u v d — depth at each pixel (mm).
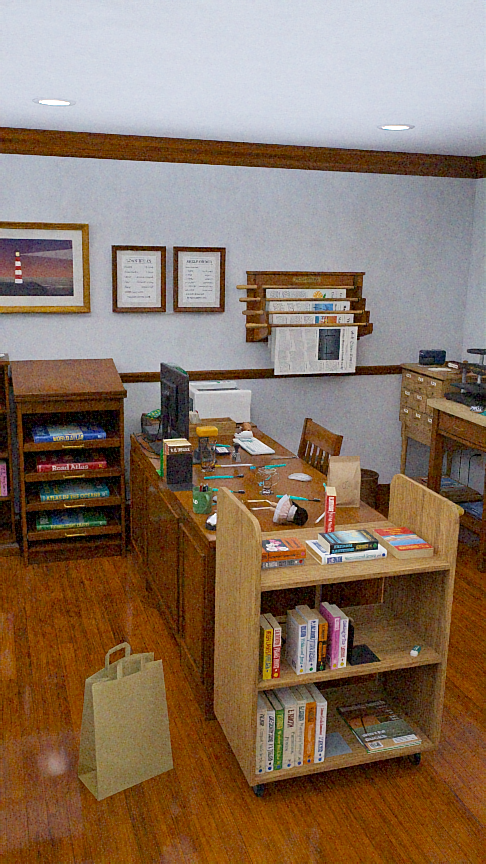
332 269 5183
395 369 5479
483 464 5442
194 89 3142
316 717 2611
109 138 4494
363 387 5451
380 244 5247
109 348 4855
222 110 3621
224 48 2475
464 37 2286
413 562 2604
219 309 4974
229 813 2567
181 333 4972
